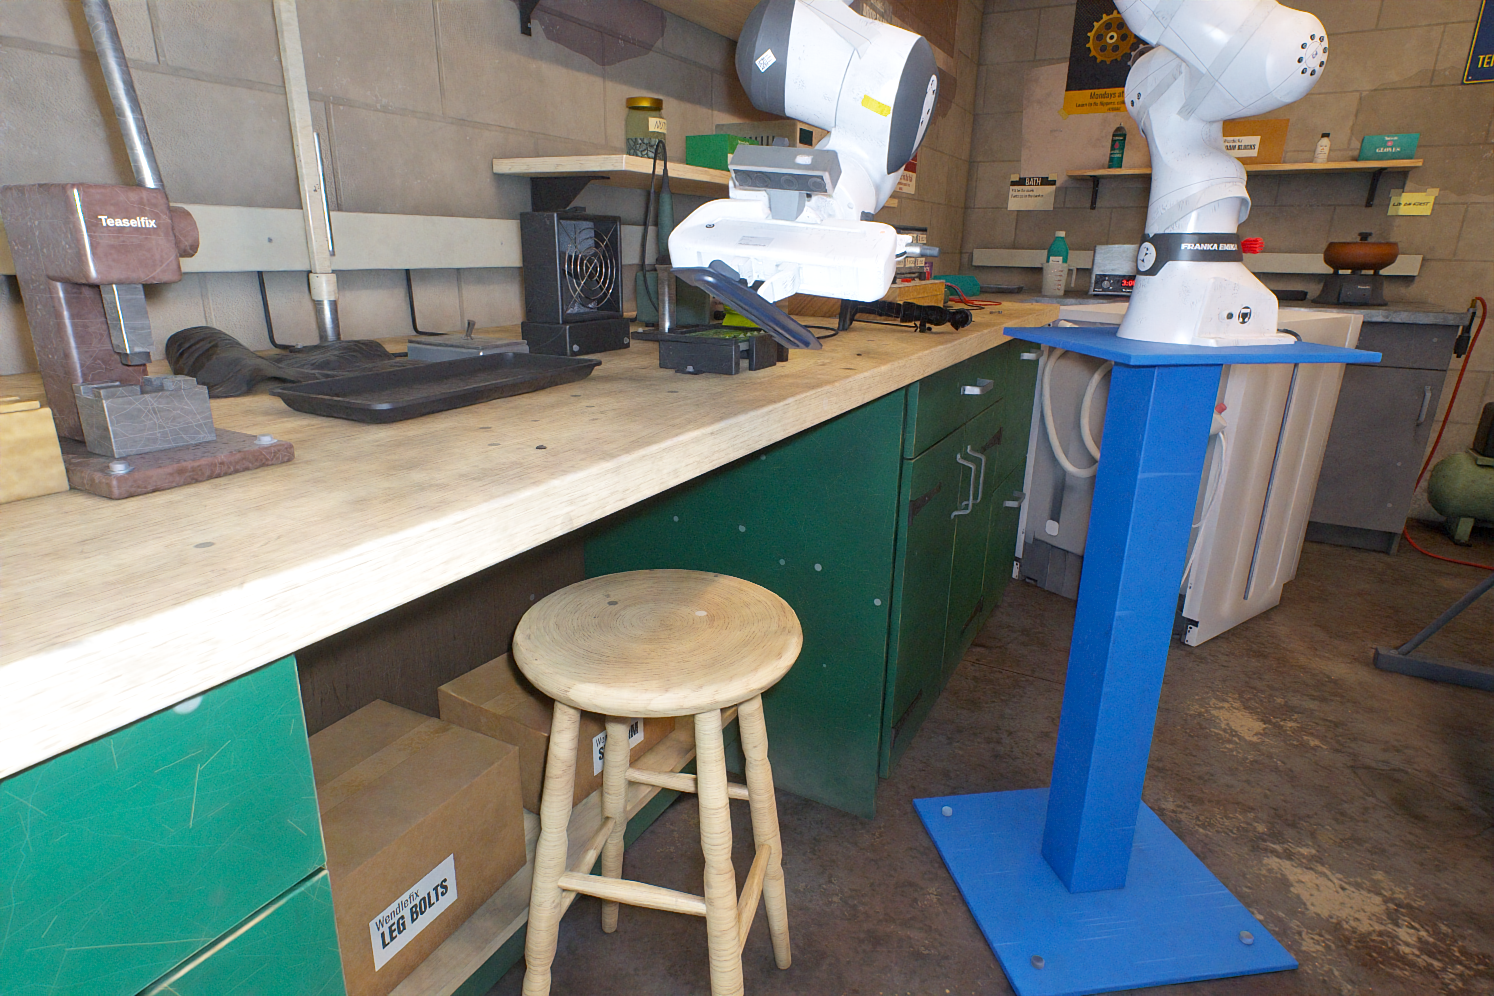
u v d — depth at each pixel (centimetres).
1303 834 157.7
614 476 58.6
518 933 115.0
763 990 122.5
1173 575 124.0
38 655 30.2
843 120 75.0
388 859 98.9
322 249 100.4
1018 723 192.0
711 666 87.9
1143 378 116.2
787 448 146.5
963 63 359.1
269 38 104.6
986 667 217.1
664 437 65.0
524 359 95.5
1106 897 139.5
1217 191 106.3
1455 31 304.4
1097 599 128.9
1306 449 241.0
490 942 110.1
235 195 103.8
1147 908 137.4
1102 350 105.1
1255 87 99.1
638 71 168.4
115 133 92.0
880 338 136.9
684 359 98.5
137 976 38.4
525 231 105.5
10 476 46.3
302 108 95.7
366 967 98.4
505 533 49.8
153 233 50.0
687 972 125.2
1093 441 243.3
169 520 44.3
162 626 33.4
